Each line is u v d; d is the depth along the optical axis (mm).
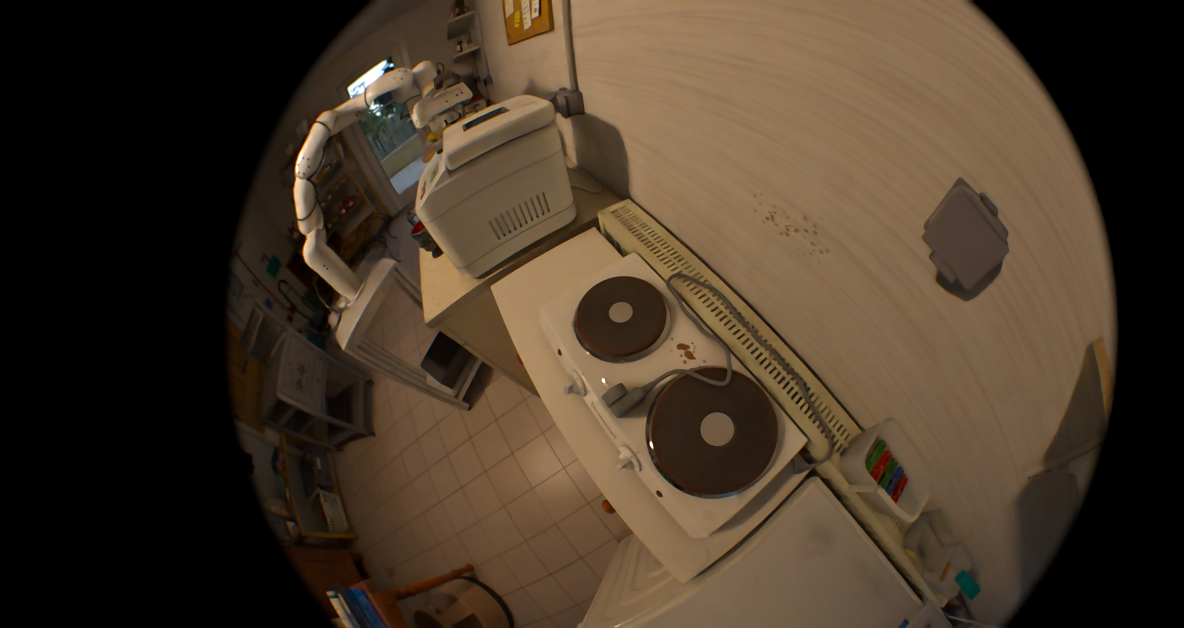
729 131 291
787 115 216
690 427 341
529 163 403
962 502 201
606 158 593
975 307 149
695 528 298
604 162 614
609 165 604
